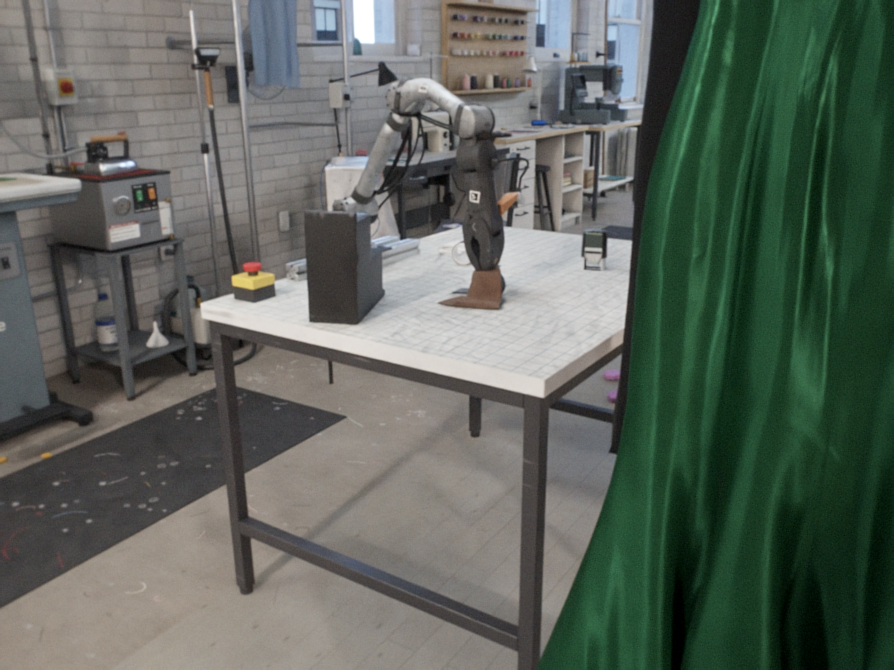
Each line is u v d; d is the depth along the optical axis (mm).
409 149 2027
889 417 786
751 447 844
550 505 2484
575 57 7038
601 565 982
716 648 910
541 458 1448
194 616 1995
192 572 2169
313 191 4789
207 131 4058
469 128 1721
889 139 717
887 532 802
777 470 842
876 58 708
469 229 1789
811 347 805
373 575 1783
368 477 2662
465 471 2696
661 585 939
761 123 771
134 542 2308
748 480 852
